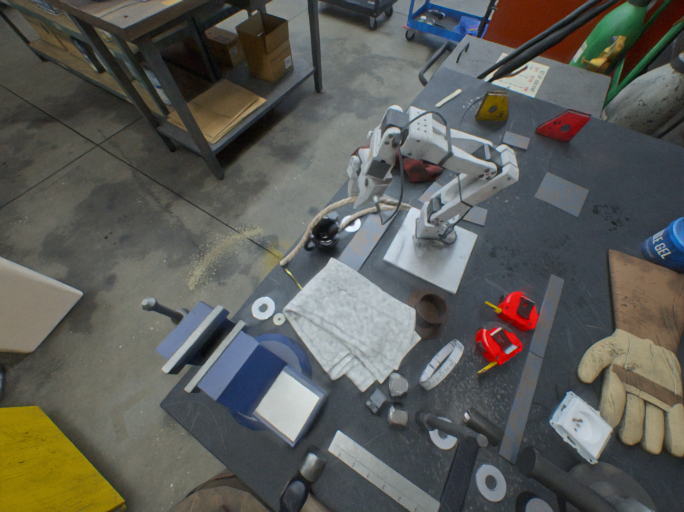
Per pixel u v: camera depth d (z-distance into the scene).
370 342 0.451
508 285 0.535
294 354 0.442
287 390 0.357
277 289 0.526
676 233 0.509
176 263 1.492
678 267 0.527
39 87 2.216
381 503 0.380
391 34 2.679
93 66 2.040
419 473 0.396
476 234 0.589
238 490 0.646
